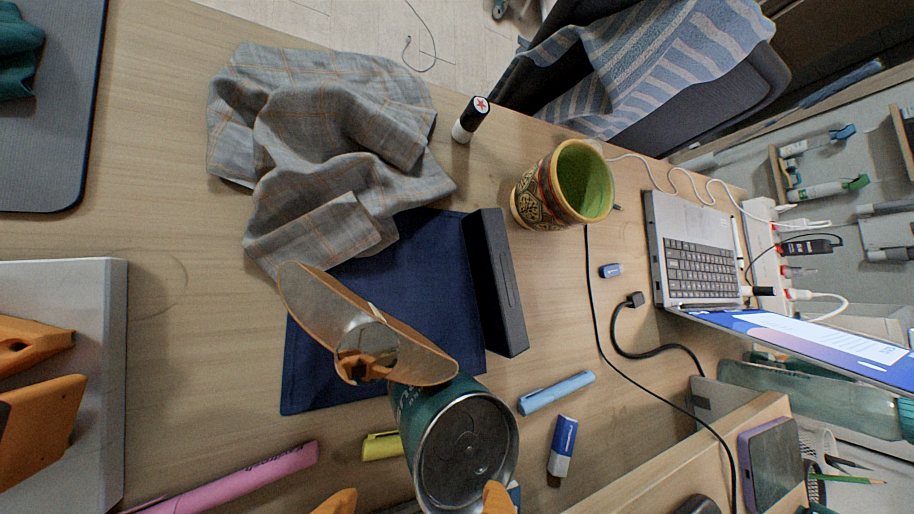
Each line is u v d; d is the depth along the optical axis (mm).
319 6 945
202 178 181
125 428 150
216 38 196
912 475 464
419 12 1141
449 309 249
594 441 311
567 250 336
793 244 559
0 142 141
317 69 224
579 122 410
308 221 187
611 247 378
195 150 181
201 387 166
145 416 154
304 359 192
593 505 180
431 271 246
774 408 314
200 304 171
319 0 948
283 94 179
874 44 1941
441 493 102
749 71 345
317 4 943
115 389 144
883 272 1174
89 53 162
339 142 214
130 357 154
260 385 179
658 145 498
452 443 107
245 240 182
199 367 167
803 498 315
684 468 216
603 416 324
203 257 175
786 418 312
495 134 308
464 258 264
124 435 149
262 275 188
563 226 253
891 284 1156
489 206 289
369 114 201
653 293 411
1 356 116
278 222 191
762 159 1538
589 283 342
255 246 177
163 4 184
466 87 1201
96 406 137
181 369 163
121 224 160
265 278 189
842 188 1241
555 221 247
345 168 195
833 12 1563
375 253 219
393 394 156
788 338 319
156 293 163
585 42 273
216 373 170
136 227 163
